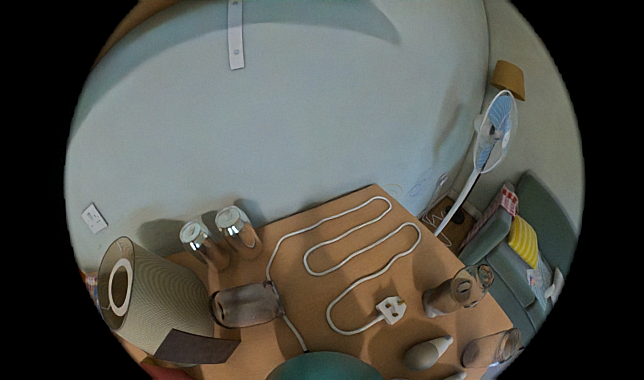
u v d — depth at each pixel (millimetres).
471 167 1144
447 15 229
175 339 52
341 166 427
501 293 387
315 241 352
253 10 131
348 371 75
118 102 74
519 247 376
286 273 287
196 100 181
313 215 415
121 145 115
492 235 519
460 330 135
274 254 317
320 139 348
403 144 512
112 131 86
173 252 296
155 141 168
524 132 502
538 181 387
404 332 175
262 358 140
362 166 469
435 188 1057
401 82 352
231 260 299
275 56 204
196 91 173
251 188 332
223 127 233
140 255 115
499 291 409
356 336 184
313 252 329
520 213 560
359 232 369
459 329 138
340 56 251
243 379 90
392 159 528
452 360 84
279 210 410
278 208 404
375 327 194
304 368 80
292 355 153
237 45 160
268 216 403
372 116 377
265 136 284
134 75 76
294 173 367
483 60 498
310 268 298
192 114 190
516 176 677
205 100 190
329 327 201
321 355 106
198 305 172
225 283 252
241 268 286
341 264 299
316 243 347
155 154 178
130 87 82
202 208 291
